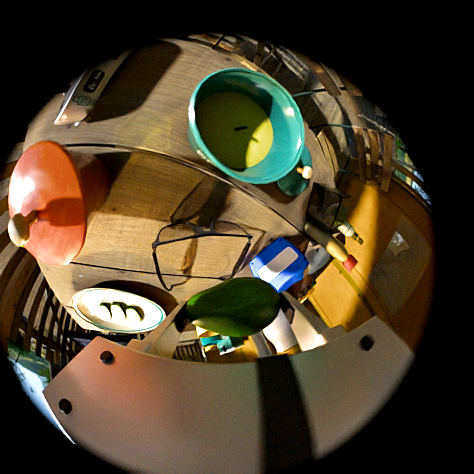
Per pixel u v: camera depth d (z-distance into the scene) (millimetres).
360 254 866
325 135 274
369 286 707
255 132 76
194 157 118
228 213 188
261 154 93
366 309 682
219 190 158
